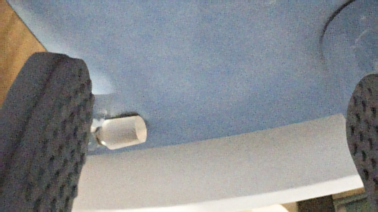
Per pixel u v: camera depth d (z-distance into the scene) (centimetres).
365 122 7.6
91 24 24.0
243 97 31.0
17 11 22.5
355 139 8.0
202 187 34.8
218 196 33.7
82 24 23.9
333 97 32.2
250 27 25.3
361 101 8.0
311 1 24.1
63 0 22.3
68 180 5.7
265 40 26.4
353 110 8.4
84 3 22.6
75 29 24.1
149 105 30.9
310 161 34.4
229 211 36.1
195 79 28.8
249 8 24.1
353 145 8.0
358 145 7.9
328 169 33.2
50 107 5.1
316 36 26.5
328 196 58.7
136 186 36.3
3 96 19.3
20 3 22.0
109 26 24.2
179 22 24.5
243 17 24.7
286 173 34.0
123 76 28.0
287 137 37.1
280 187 33.0
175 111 31.8
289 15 24.8
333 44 23.9
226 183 34.6
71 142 5.8
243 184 34.2
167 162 38.0
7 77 20.1
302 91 31.1
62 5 22.6
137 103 30.6
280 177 33.8
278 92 30.9
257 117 33.4
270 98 31.4
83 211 35.0
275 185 33.3
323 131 36.6
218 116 32.8
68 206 5.4
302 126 37.7
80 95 6.4
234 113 32.6
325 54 25.4
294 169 34.1
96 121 32.3
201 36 25.6
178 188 35.3
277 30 25.8
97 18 23.6
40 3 22.2
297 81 30.0
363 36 21.6
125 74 27.8
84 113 6.9
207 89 29.8
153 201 34.6
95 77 27.8
